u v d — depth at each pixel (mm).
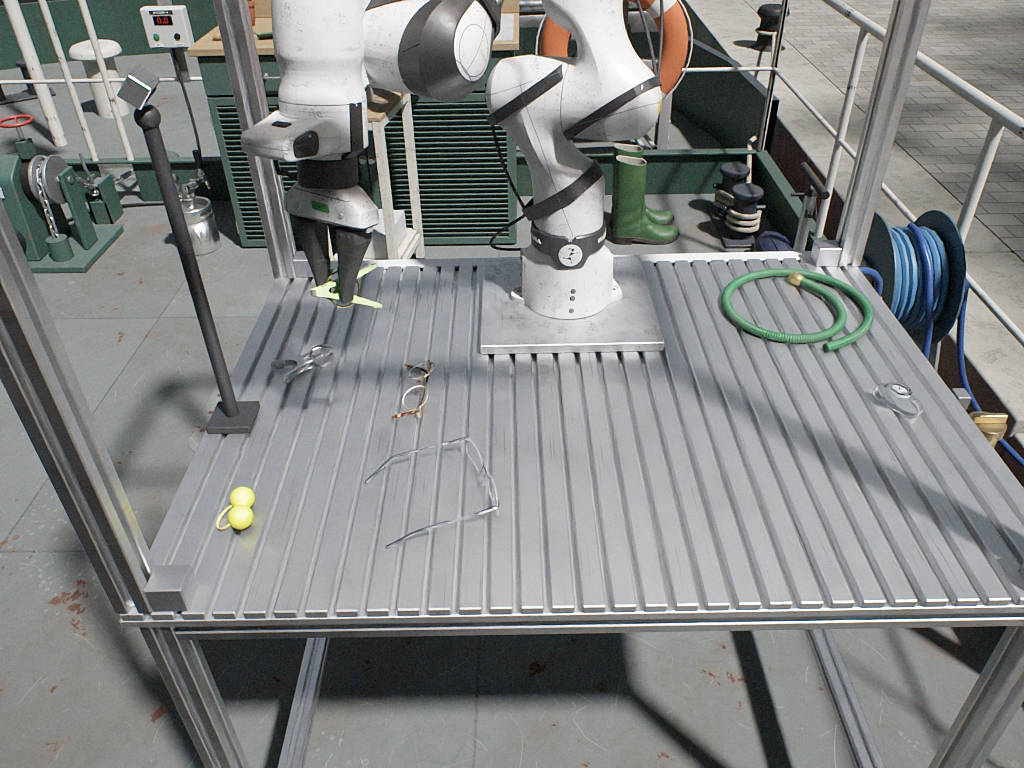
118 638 1868
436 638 1850
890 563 895
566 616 866
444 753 1627
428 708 1708
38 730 1686
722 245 3410
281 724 1686
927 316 1833
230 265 3358
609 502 981
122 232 3640
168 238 3580
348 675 1777
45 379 676
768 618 896
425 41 760
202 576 901
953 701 1695
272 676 1779
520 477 1020
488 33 804
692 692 1725
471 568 902
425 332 1301
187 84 5537
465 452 1079
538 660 1797
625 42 1090
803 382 1170
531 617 867
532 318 1297
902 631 1838
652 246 3416
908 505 966
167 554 929
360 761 1617
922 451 1051
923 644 1809
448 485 1011
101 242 3494
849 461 1042
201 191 3881
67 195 3287
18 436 2476
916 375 1195
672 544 924
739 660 1786
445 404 1165
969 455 1036
